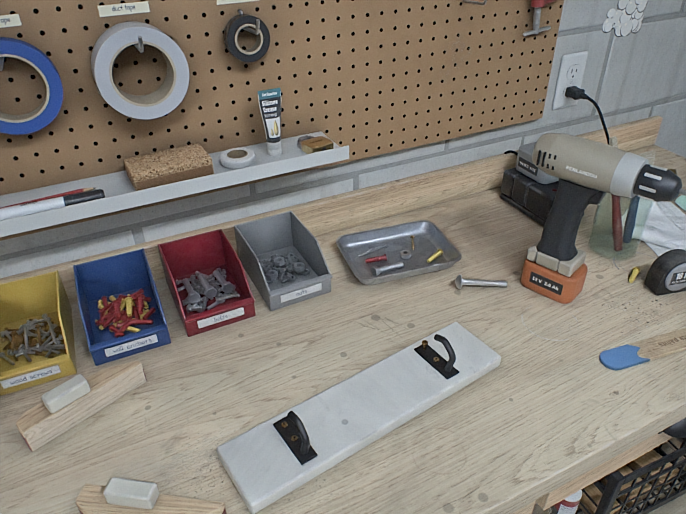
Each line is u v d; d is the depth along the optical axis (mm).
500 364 781
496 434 684
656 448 1467
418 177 1102
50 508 610
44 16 688
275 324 854
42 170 776
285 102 889
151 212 904
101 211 735
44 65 684
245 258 939
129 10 727
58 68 723
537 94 1126
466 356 768
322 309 882
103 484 633
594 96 1240
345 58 898
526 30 1034
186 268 949
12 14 672
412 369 749
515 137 1193
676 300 891
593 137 1273
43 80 722
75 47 720
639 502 1367
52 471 648
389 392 716
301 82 885
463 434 685
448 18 947
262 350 808
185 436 686
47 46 705
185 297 904
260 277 880
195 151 810
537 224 1085
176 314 876
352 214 1067
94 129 780
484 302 892
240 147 891
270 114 831
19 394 744
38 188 783
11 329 836
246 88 849
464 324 850
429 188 1123
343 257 1000
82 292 855
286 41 841
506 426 694
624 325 844
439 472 642
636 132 1335
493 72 1048
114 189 778
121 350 789
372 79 939
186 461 657
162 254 881
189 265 949
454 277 948
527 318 860
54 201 719
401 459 657
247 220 973
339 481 634
